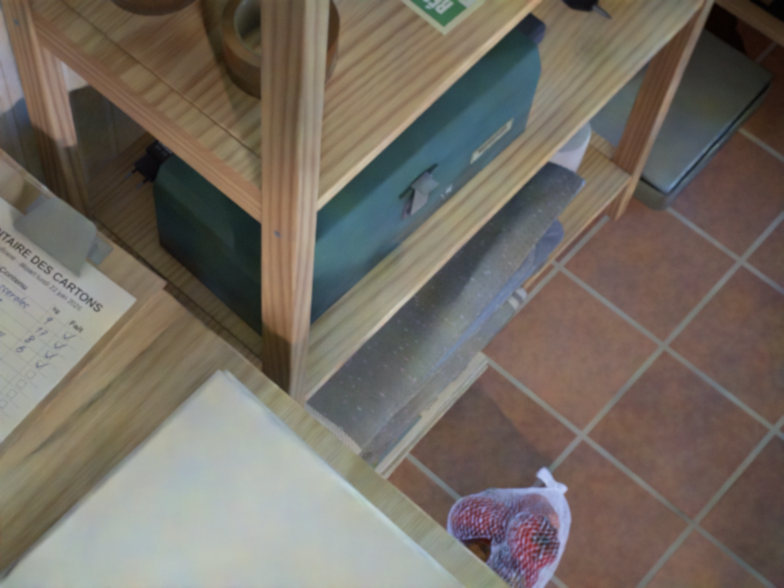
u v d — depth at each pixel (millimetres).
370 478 1404
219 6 1391
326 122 1331
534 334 2314
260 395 1444
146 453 1388
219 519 1358
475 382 2281
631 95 2414
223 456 1385
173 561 1341
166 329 1478
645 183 2359
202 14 1388
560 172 2005
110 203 1788
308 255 1361
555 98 1838
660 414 2250
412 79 1349
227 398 1411
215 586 1330
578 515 2183
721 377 2274
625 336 2308
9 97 1624
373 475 1405
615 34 1878
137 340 1474
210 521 1357
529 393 2270
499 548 2132
